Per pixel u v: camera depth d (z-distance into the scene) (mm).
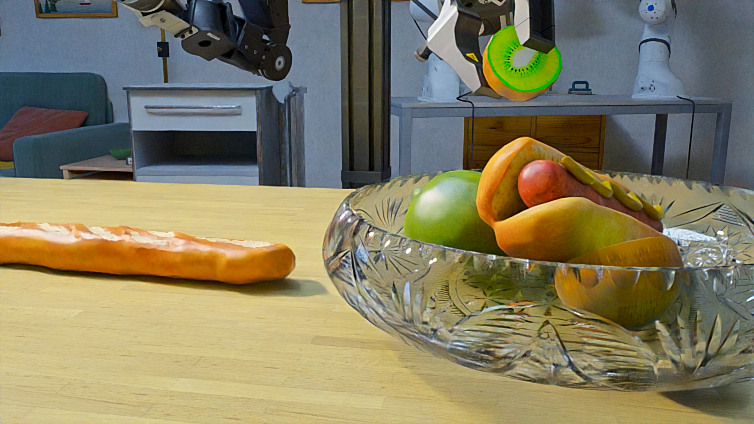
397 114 2342
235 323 350
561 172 280
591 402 268
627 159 3433
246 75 3686
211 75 3721
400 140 2308
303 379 288
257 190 717
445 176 361
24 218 587
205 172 2220
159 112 2182
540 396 273
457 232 342
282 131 2332
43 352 315
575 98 2581
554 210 271
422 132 3585
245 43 978
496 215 298
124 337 332
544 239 276
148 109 2181
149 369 297
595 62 3362
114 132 3614
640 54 2646
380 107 958
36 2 3785
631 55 3326
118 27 3755
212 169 2237
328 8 3533
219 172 2218
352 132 985
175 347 320
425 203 356
